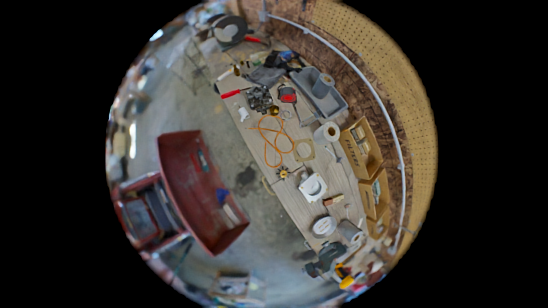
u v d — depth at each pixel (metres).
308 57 0.495
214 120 1.307
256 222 1.215
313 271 0.319
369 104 0.343
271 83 0.494
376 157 0.420
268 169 0.488
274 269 1.137
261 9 0.296
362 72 0.268
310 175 0.466
